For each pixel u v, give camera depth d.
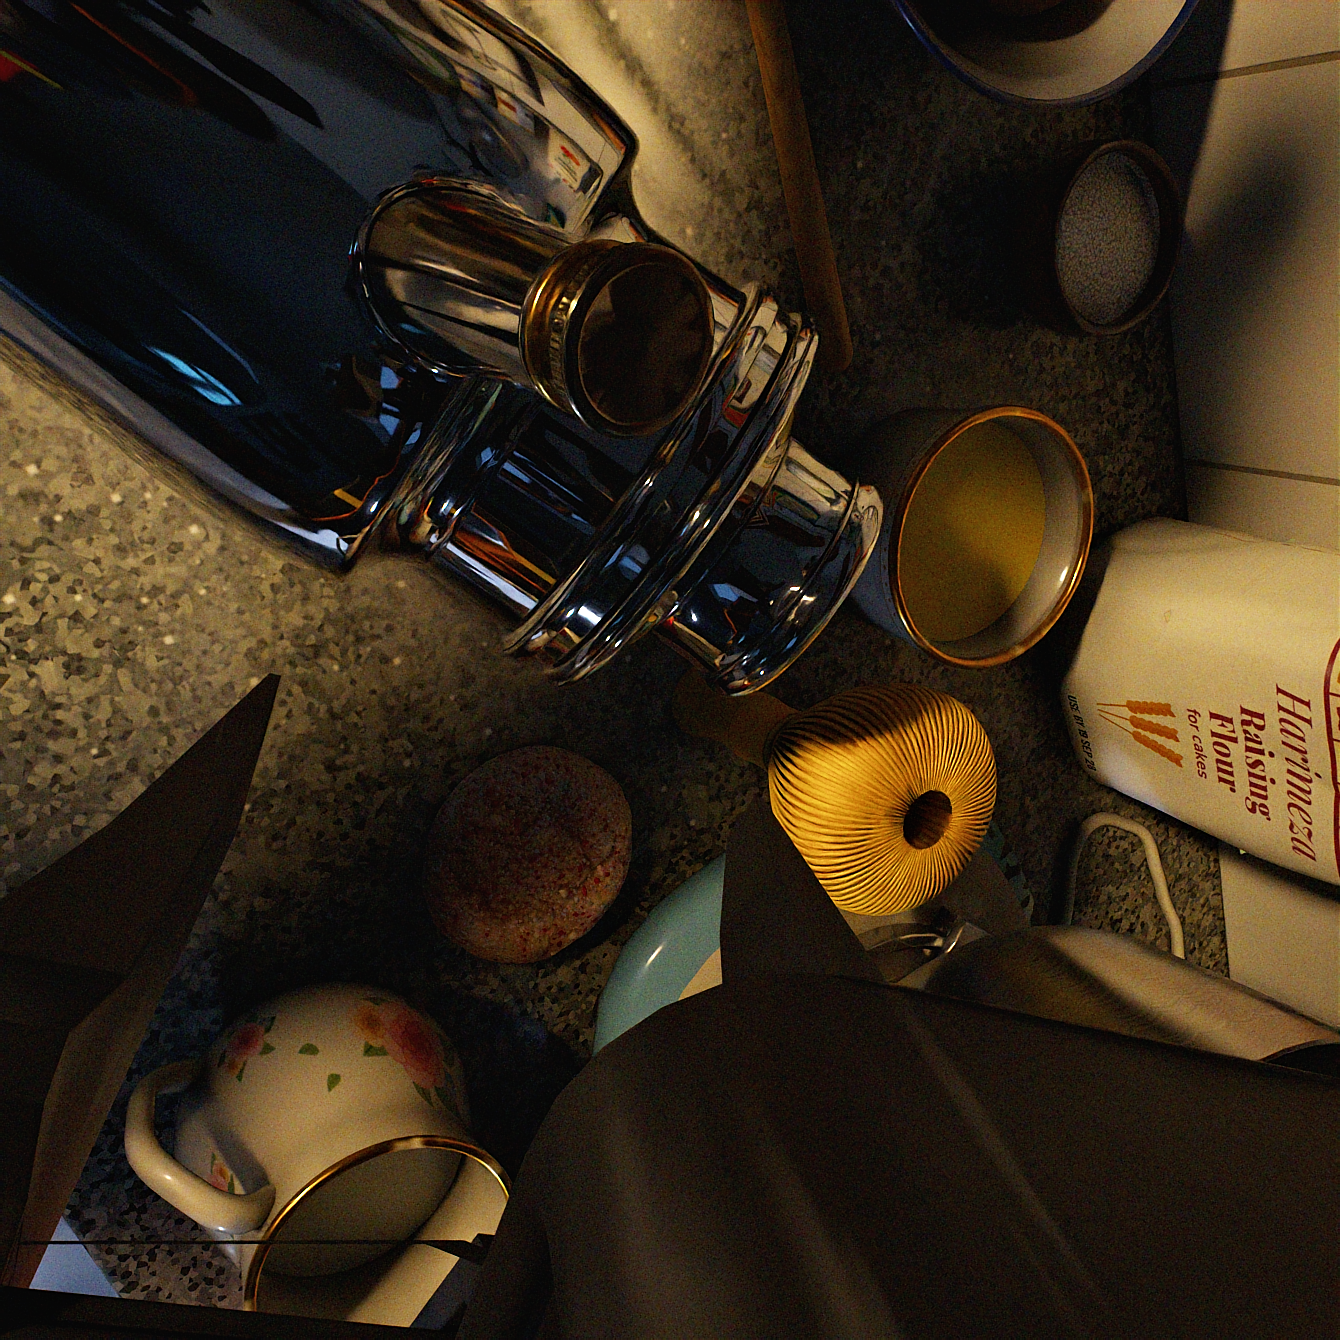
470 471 0.226
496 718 0.401
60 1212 0.137
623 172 0.229
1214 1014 0.337
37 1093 0.092
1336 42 0.399
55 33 0.190
